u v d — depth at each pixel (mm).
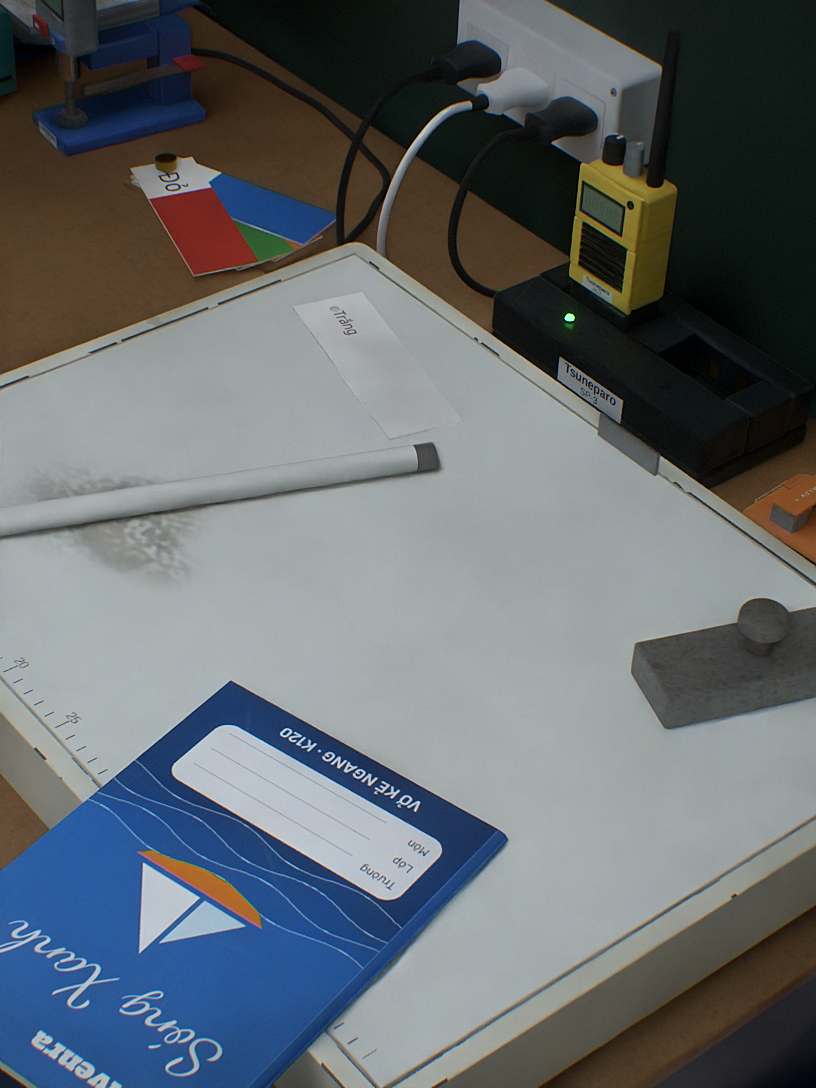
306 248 1546
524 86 1485
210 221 1559
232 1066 919
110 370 1318
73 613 1146
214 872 1002
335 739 1073
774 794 1064
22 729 1077
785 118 1380
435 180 1635
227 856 1010
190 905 987
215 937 973
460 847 1020
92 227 1564
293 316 1372
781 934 1078
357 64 1734
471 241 1570
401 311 1381
